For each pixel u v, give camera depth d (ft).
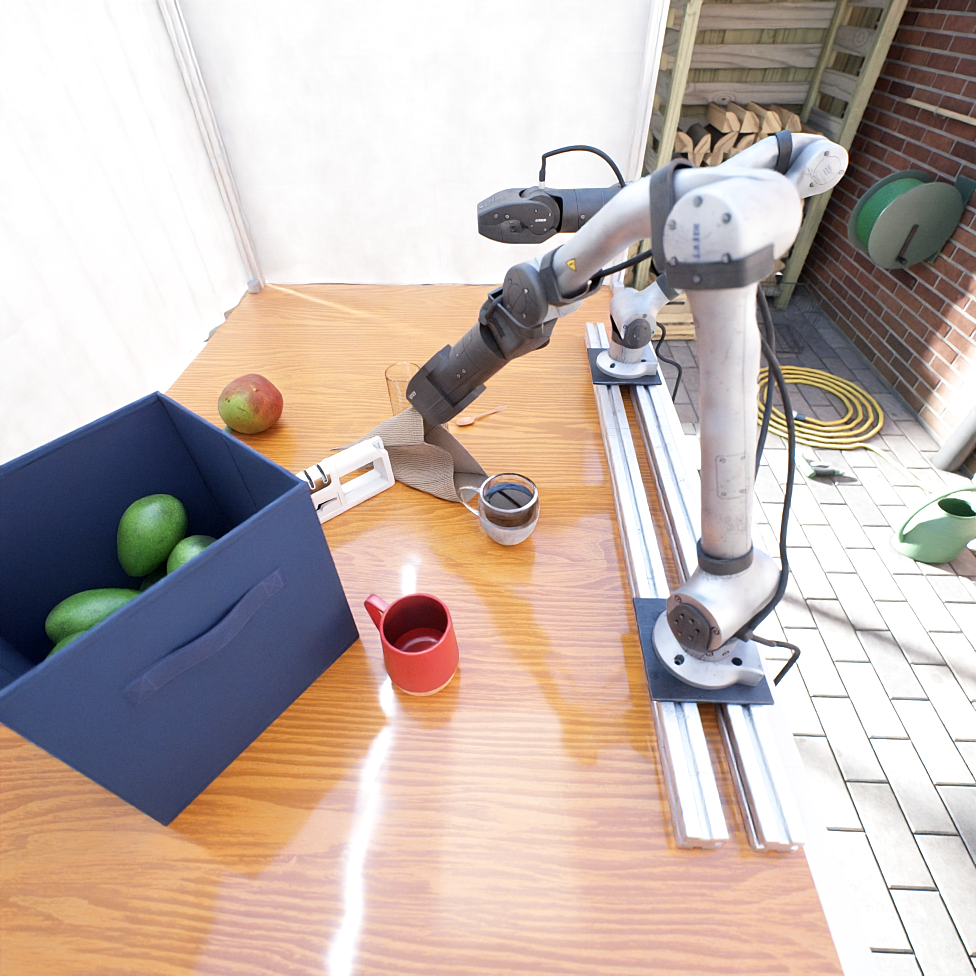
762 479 7.012
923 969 3.562
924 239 7.303
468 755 1.913
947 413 7.357
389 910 1.597
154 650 1.429
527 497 2.515
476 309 4.478
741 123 8.713
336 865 1.680
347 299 4.645
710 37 9.233
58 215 2.804
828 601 5.641
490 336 2.152
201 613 1.508
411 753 1.920
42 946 1.547
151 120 3.542
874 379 8.697
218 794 1.830
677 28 9.019
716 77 9.563
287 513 1.620
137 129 3.375
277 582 1.704
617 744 1.934
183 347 3.913
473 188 4.300
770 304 10.704
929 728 4.686
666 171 1.301
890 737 4.642
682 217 1.215
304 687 2.080
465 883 1.643
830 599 5.672
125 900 1.622
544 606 2.361
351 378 3.726
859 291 9.274
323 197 4.403
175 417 2.033
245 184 4.343
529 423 3.328
